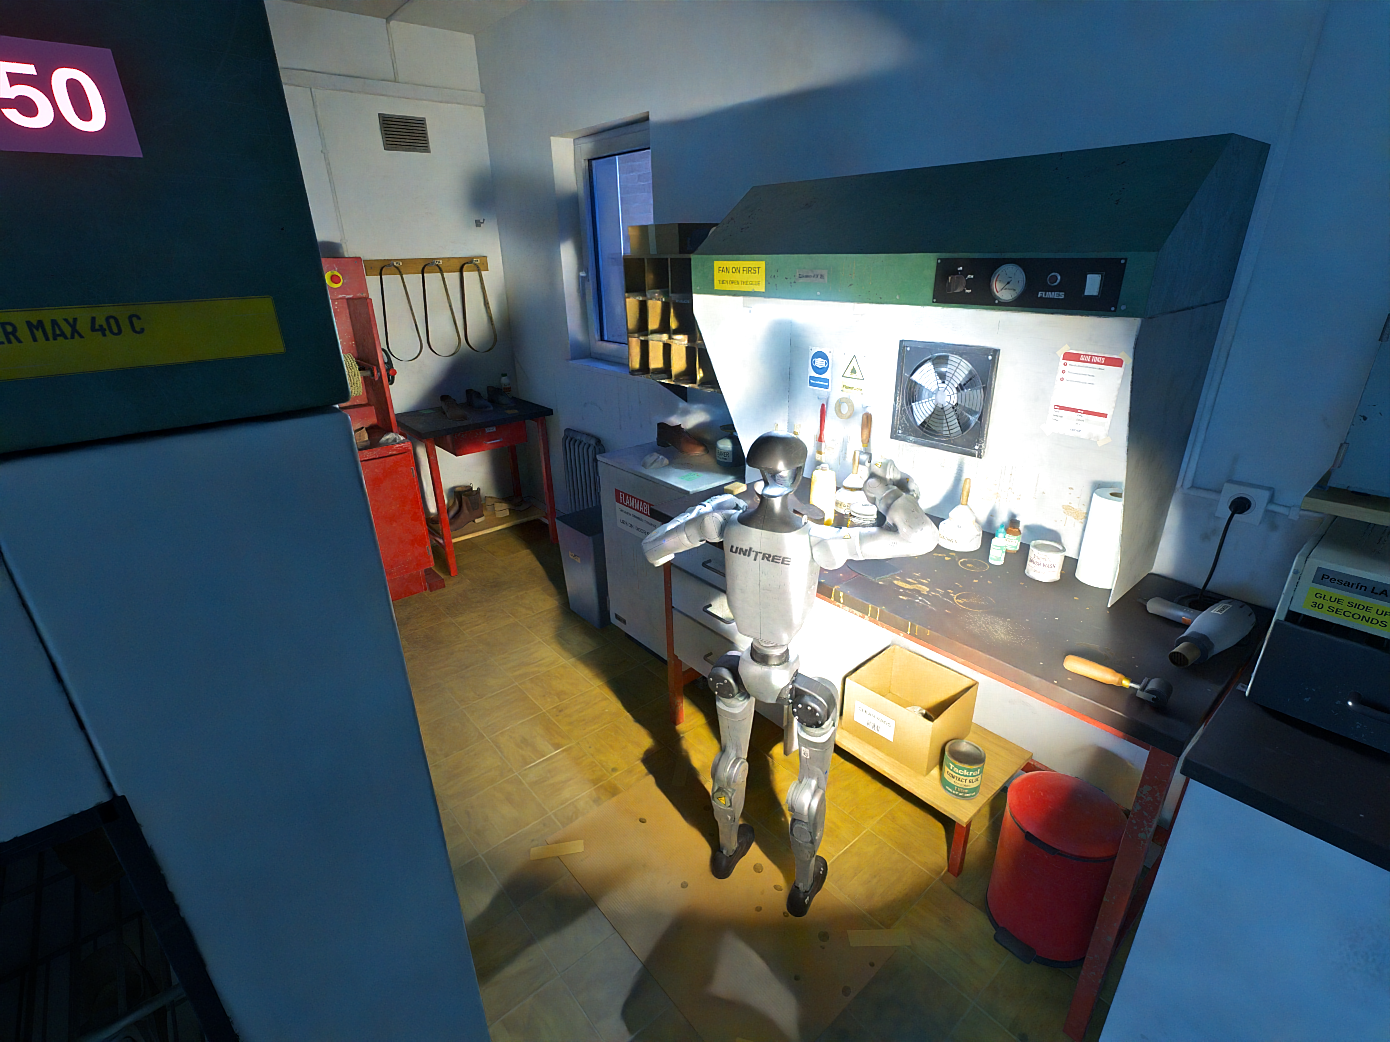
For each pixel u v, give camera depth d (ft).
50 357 0.865
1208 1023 4.025
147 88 0.854
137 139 0.860
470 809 7.166
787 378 7.786
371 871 1.395
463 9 10.298
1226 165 3.932
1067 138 5.247
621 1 8.586
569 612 11.006
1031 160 4.661
